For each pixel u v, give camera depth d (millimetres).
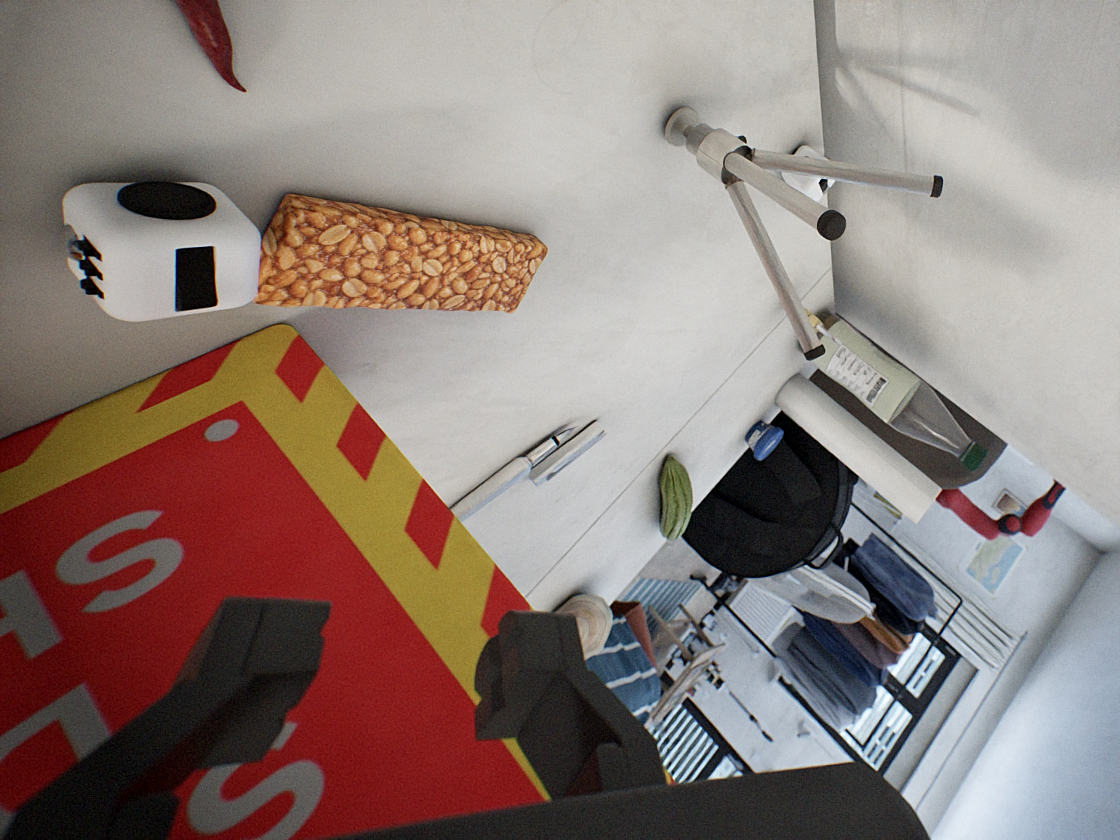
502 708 128
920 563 4688
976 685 5713
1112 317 508
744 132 442
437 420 367
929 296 714
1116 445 666
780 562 1111
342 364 295
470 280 306
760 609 5942
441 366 344
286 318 261
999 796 4580
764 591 1398
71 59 177
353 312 283
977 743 5533
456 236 286
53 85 177
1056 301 546
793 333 781
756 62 407
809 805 125
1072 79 367
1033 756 4498
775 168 361
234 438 227
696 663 3964
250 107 211
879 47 463
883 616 4388
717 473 877
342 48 221
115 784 82
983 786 4967
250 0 196
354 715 184
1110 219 429
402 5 227
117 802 82
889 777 5550
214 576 200
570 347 428
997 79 407
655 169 390
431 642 198
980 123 448
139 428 224
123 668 183
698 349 591
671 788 113
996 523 3230
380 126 245
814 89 482
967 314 681
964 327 710
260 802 170
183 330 235
